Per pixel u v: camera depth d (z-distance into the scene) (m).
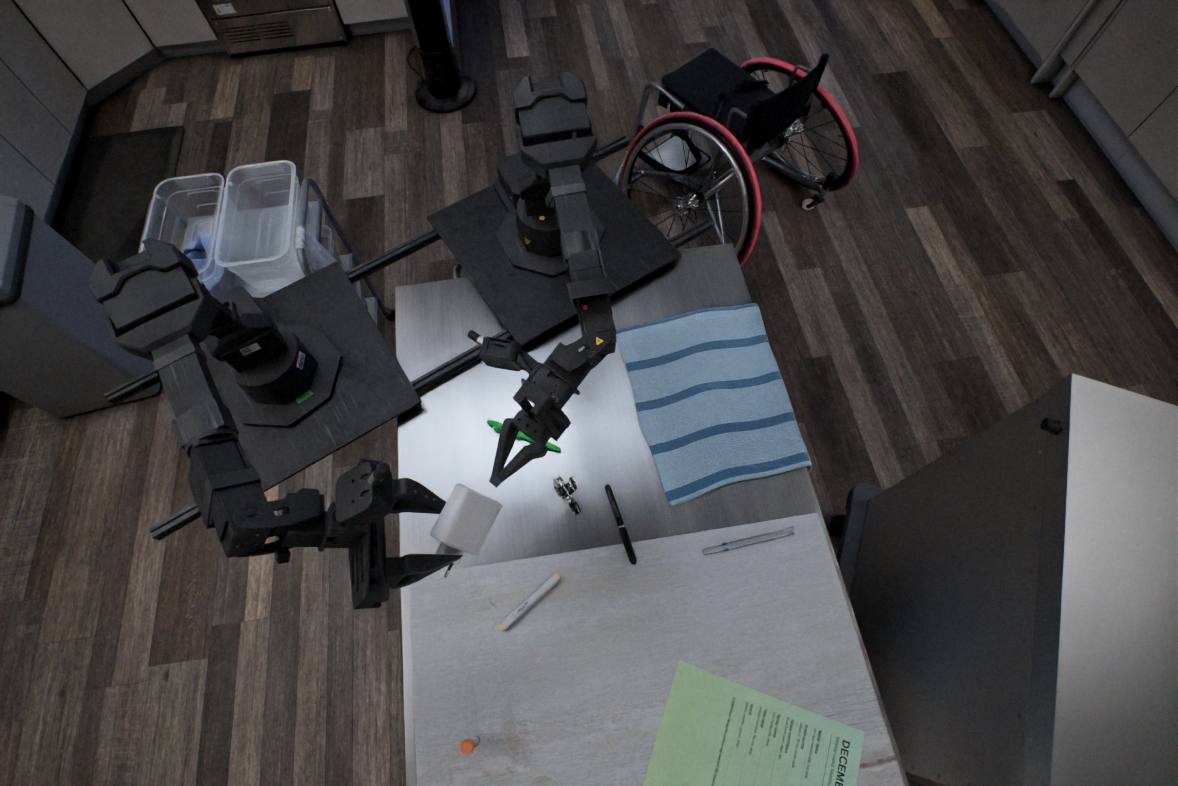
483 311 1.139
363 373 1.054
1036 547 0.897
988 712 0.871
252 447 0.995
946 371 2.074
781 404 1.036
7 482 1.942
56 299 1.678
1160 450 0.893
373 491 0.502
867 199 2.426
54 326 1.654
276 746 1.600
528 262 1.145
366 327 1.096
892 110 2.656
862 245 2.322
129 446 1.994
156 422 2.031
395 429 2.008
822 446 1.959
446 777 0.805
